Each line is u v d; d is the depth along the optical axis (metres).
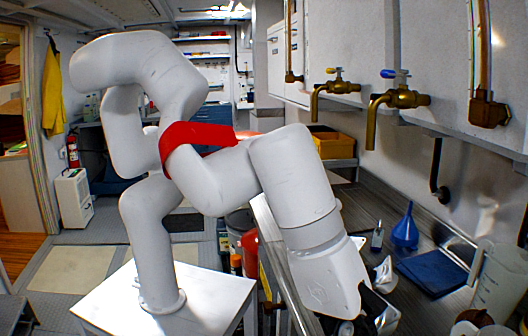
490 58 0.243
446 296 0.567
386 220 0.950
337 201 0.396
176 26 3.610
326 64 0.831
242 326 1.516
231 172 0.366
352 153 1.318
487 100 0.257
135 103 0.611
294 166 0.331
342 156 1.313
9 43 2.707
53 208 2.424
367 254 0.773
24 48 1.986
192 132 0.378
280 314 0.893
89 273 1.984
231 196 0.362
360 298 0.341
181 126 0.375
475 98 0.275
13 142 3.894
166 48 0.449
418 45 0.436
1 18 1.469
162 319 0.666
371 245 0.789
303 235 0.343
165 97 0.424
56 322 1.451
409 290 0.612
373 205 1.065
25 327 1.335
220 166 0.364
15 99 2.111
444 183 0.772
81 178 2.646
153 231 0.633
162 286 0.678
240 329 1.470
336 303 0.349
